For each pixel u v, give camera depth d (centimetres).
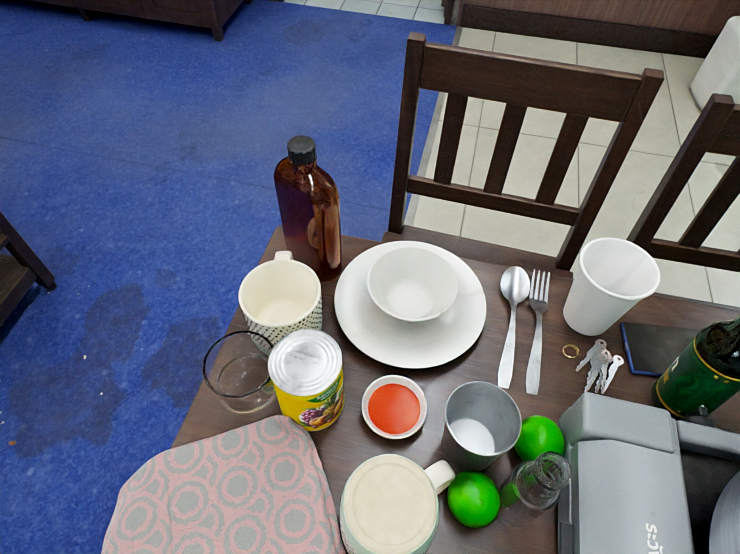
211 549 49.6
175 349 146.7
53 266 164.1
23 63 234.0
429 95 225.0
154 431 132.2
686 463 50.6
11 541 116.6
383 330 65.2
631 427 49.0
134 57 239.1
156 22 259.0
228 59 239.7
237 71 233.8
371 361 63.1
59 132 204.9
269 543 50.0
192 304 156.1
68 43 245.2
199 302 156.6
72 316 152.9
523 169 196.6
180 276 162.5
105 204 181.2
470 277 69.0
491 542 51.2
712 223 91.2
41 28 252.9
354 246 74.4
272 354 52.3
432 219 179.8
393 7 273.6
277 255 63.1
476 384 52.6
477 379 61.9
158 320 152.5
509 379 61.7
